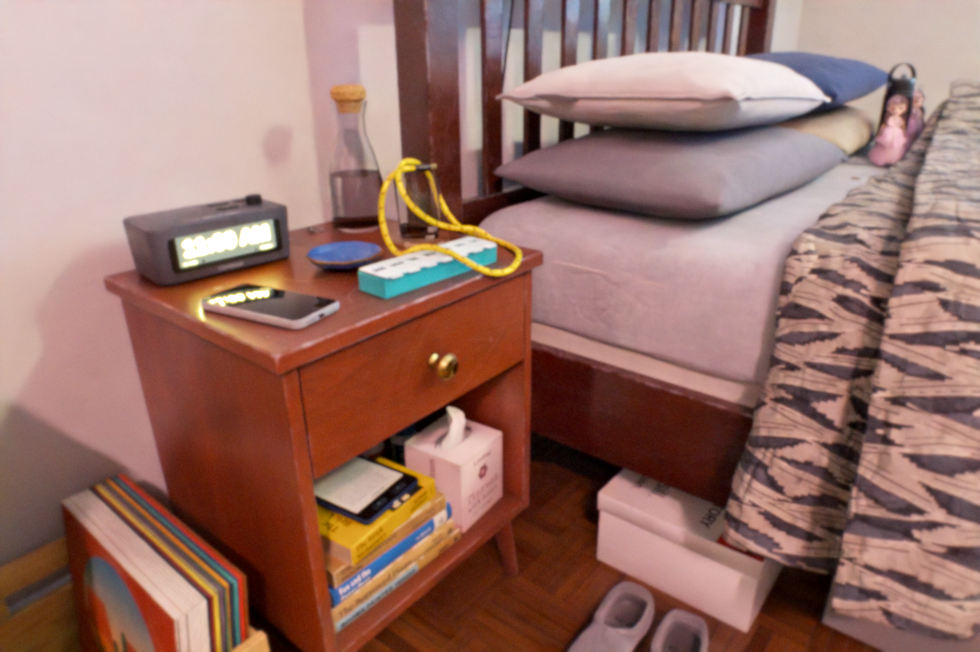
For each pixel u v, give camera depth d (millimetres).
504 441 1081
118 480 899
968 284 686
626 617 1061
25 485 874
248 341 655
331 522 859
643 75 1017
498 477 1085
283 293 757
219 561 755
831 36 2965
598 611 1010
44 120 795
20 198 794
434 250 834
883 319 762
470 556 1213
